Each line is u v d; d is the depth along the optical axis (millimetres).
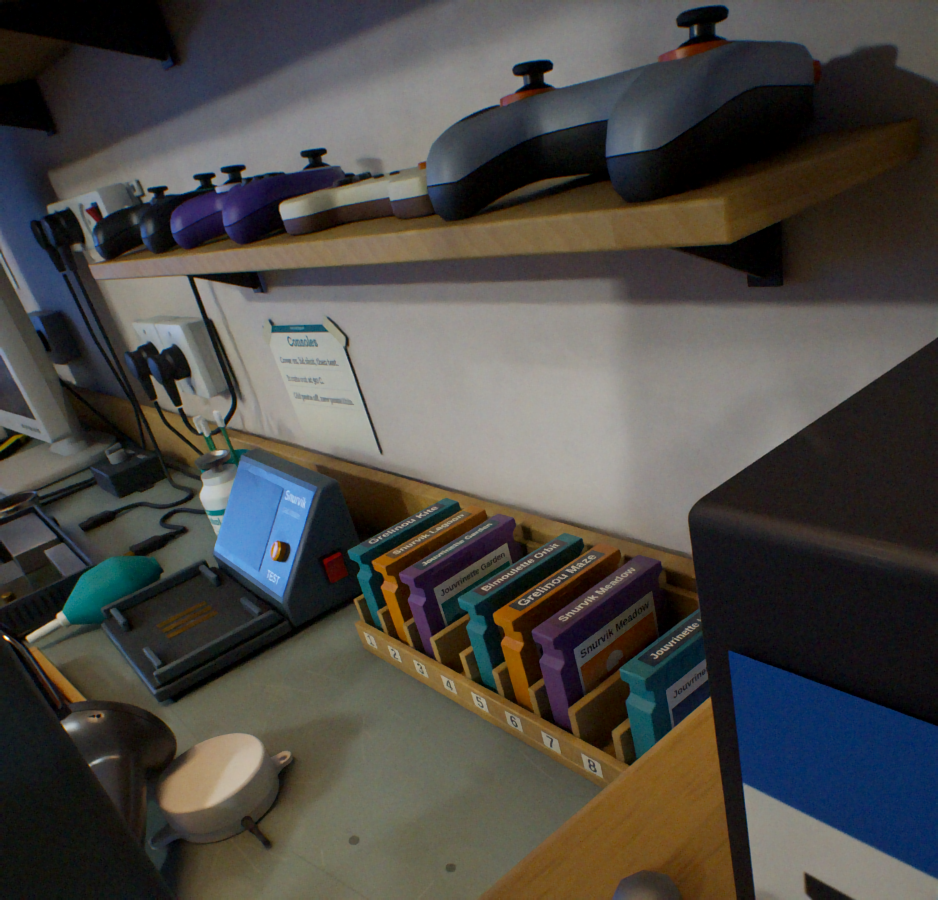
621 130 270
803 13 321
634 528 550
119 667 695
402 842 450
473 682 520
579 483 569
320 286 700
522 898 76
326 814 483
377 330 667
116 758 474
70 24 641
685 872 75
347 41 522
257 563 702
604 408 514
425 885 421
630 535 557
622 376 489
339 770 514
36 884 65
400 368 669
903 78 306
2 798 61
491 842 436
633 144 267
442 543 575
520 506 638
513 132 343
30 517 996
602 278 462
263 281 776
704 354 436
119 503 1076
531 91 346
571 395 530
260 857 465
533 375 548
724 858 75
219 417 867
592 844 80
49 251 1000
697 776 84
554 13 402
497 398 591
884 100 315
